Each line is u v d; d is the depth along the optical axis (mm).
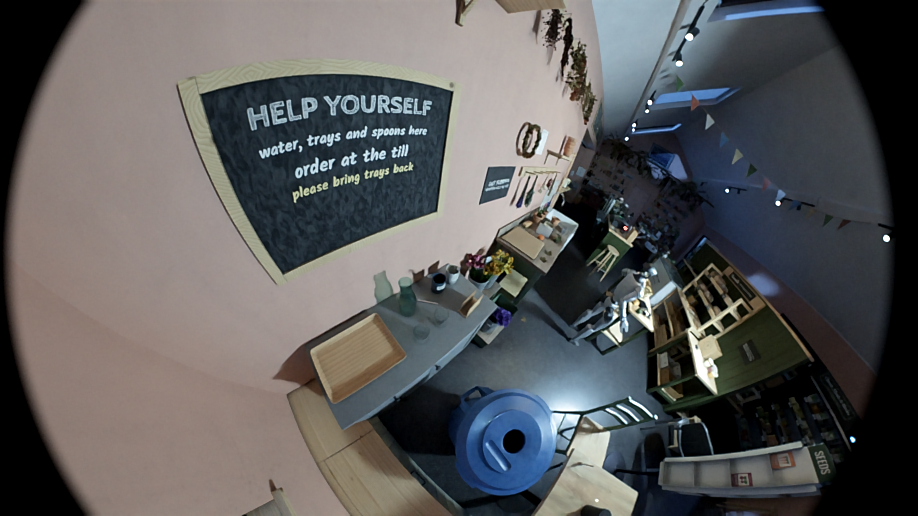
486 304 967
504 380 1366
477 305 945
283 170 264
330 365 571
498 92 545
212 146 115
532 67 534
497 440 538
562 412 1008
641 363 1401
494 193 1040
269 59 108
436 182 651
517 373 1423
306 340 605
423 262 956
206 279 200
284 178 276
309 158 296
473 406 690
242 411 279
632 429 796
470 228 1107
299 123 231
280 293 418
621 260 3433
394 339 717
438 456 828
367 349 669
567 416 1065
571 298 2239
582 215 5213
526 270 2052
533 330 1805
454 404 1173
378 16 164
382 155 432
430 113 437
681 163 2823
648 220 4667
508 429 579
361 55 219
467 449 509
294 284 449
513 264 2175
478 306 950
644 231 3645
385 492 404
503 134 750
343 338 677
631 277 1074
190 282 161
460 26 266
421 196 643
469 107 521
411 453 820
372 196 495
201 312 198
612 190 5698
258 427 299
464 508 509
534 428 575
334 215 435
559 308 2079
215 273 220
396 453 661
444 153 574
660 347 1348
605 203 4136
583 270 2798
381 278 779
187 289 155
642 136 3665
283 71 136
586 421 736
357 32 172
